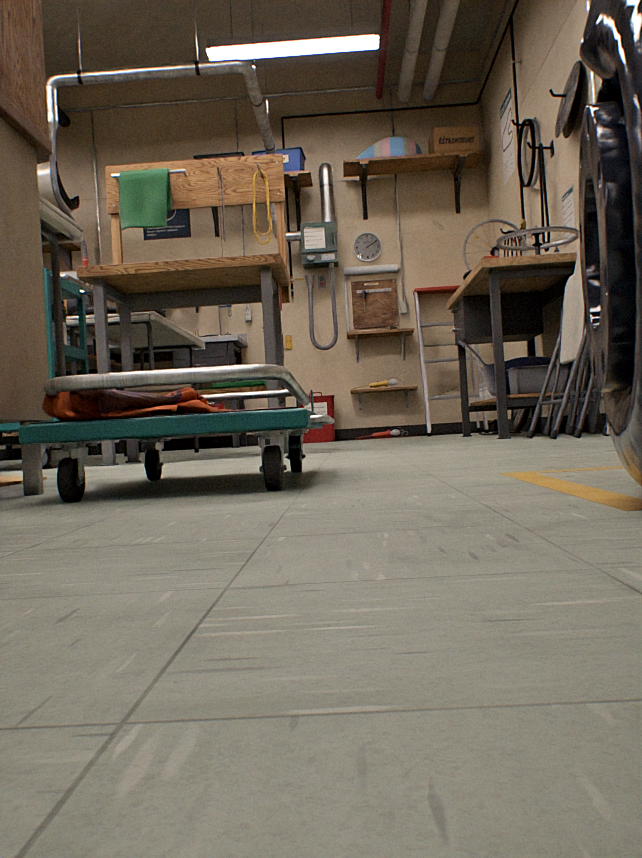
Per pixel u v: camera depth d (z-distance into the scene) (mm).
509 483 1175
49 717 277
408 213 6874
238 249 6930
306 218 6909
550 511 795
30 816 203
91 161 6984
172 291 3738
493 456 2094
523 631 352
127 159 6972
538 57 4923
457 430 6844
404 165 6604
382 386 6876
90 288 3658
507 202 6062
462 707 263
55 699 296
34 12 1630
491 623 369
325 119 6906
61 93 6998
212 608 438
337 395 6891
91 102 6987
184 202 3812
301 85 6916
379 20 6255
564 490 1007
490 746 230
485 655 320
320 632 372
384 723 253
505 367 4289
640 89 574
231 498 1203
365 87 6861
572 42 4226
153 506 1141
